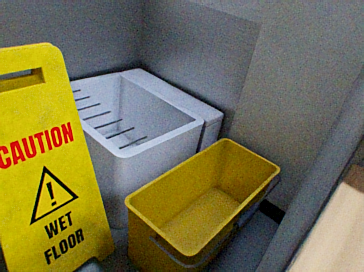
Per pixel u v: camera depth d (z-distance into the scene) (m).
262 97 1.037
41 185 0.695
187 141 1.042
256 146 1.118
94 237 0.862
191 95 1.255
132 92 1.280
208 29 1.096
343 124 0.328
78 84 1.166
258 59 1.003
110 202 0.953
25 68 0.610
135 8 1.253
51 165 0.704
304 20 0.868
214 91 1.167
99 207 0.852
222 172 1.190
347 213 0.216
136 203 0.839
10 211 0.650
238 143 1.171
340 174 0.350
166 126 1.199
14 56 0.589
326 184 0.363
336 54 0.839
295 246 0.424
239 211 0.831
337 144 0.339
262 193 1.032
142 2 1.265
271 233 1.108
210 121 1.096
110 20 1.193
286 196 1.099
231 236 1.010
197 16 1.110
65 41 1.096
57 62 0.661
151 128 1.267
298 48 0.904
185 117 1.111
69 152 0.735
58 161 0.717
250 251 1.026
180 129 1.001
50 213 0.730
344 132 0.330
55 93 0.673
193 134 1.049
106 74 1.277
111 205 0.955
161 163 0.985
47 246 0.744
